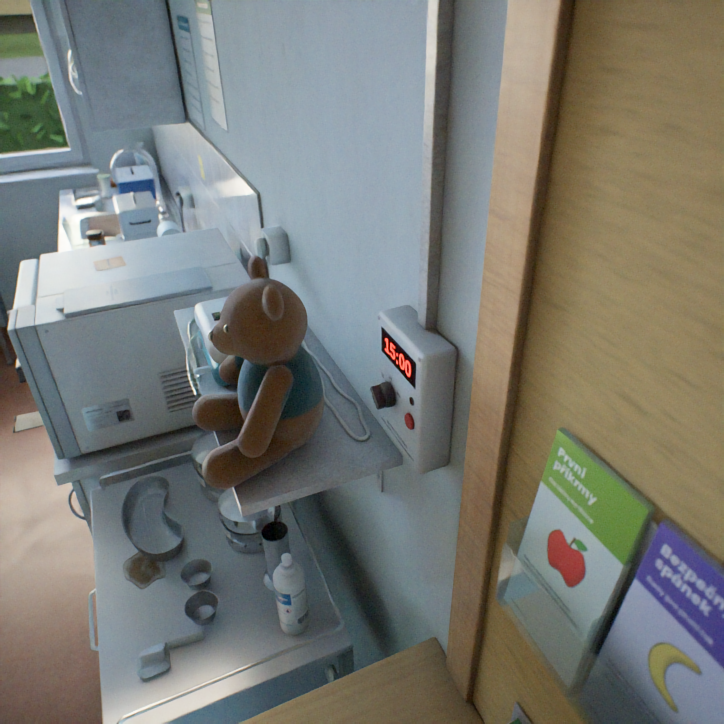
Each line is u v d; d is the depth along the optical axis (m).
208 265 1.569
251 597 1.158
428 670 0.875
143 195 2.679
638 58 0.350
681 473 0.392
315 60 0.834
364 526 1.164
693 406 0.370
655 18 0.333
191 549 1.259
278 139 1.100
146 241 1.723
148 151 3.557
